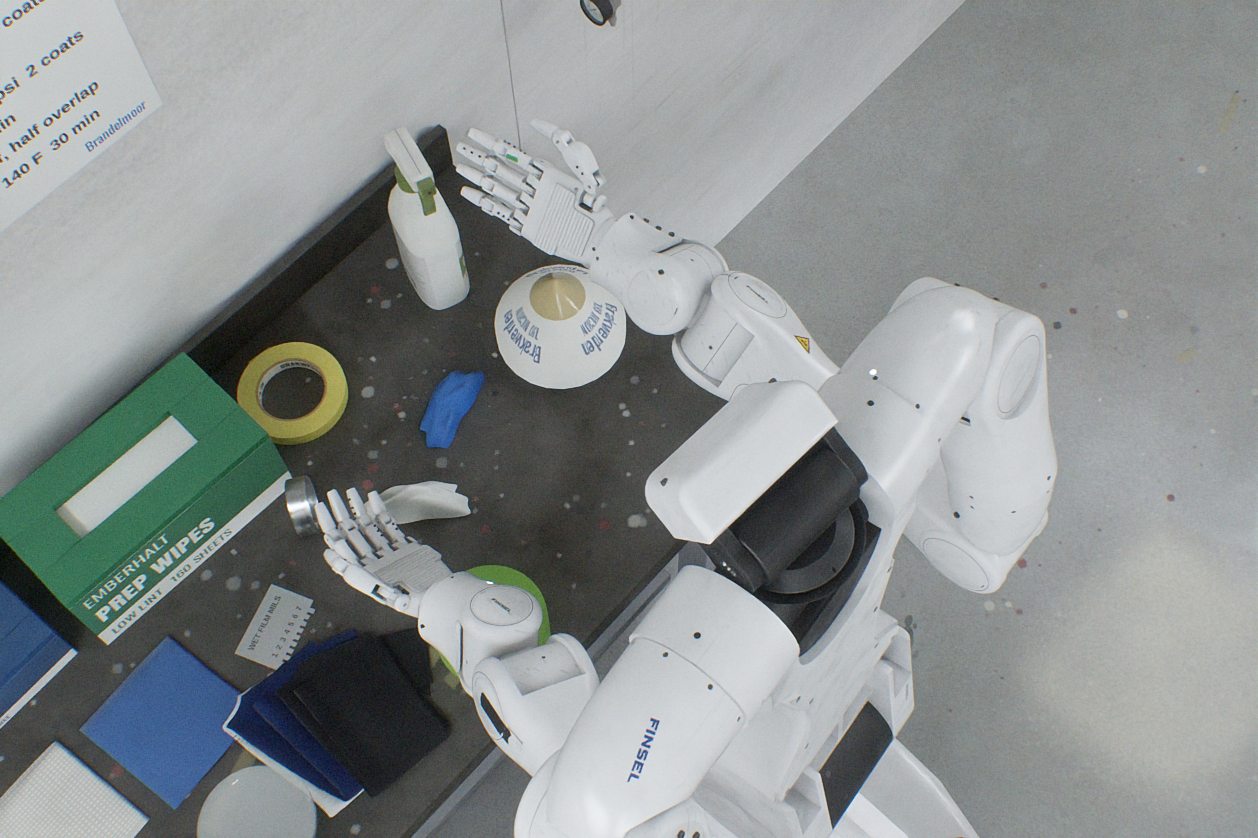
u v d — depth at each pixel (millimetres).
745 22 2325
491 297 1769
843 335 2773
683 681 987
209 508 1560
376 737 1519
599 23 1794
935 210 2892
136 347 1619
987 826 2389
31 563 1488
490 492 1662
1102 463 2661
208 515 1568
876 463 1056
